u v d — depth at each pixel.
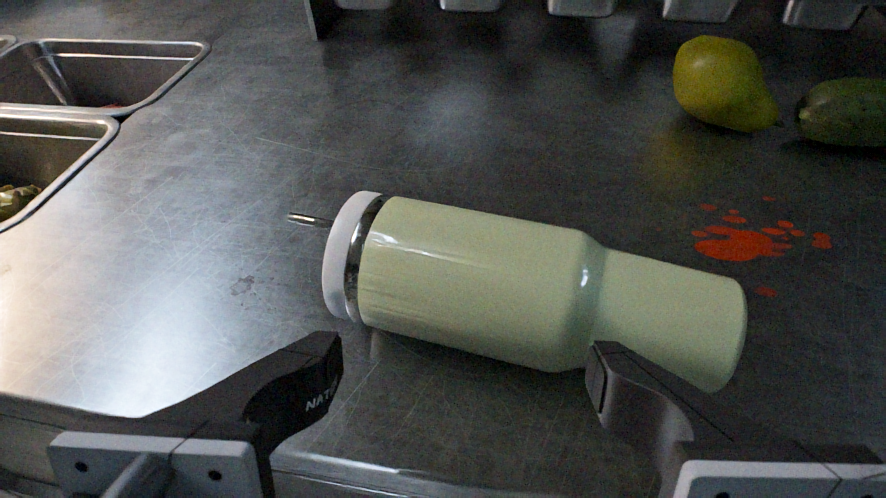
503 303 0.199
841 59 0.455
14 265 0.305
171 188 0.353
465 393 0.235
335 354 0.162
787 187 0.330
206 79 0.469
